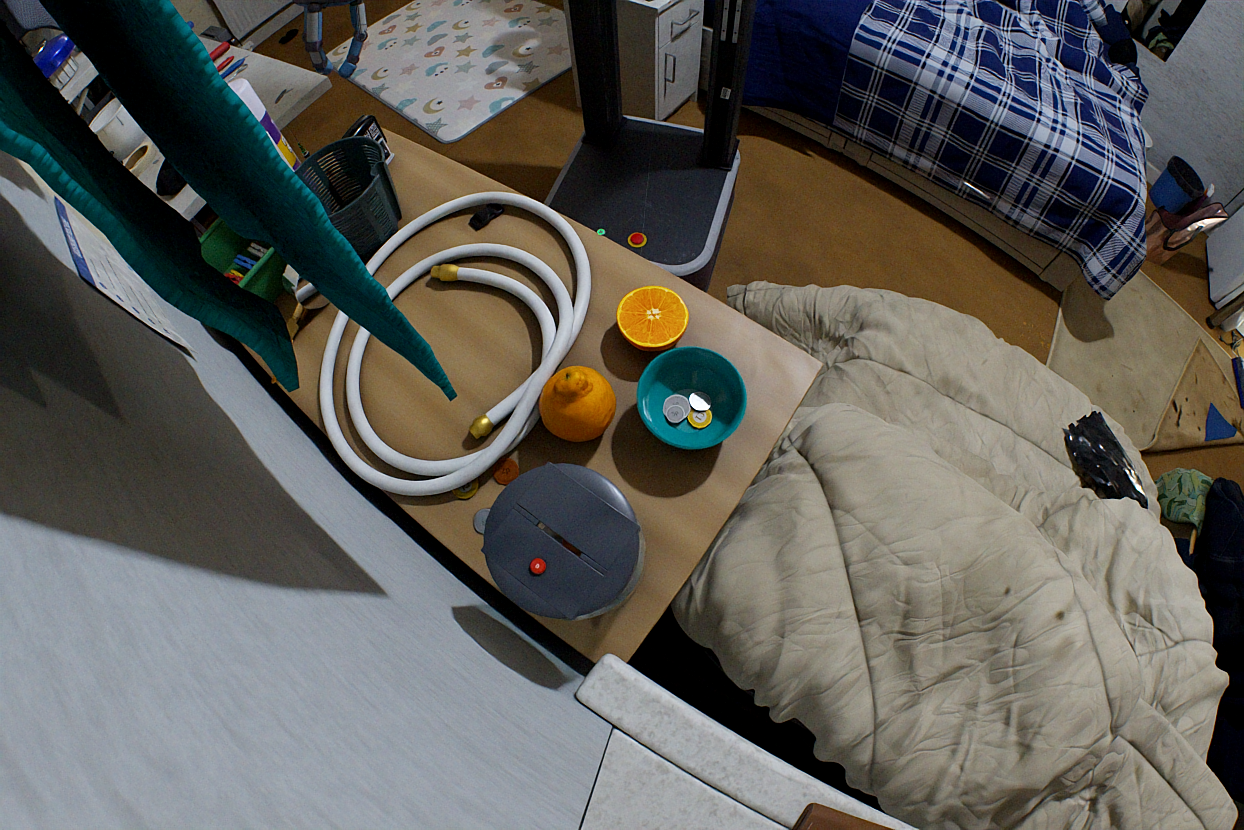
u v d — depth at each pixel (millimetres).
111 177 93
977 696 425
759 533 577
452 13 2236
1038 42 1218
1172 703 392
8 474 80
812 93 1521
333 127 1944
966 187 1470
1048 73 1201
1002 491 801
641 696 358
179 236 136
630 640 451
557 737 263
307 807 90
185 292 105
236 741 92
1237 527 832
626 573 315
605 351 552
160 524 146
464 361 551
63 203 317
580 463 510
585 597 309
